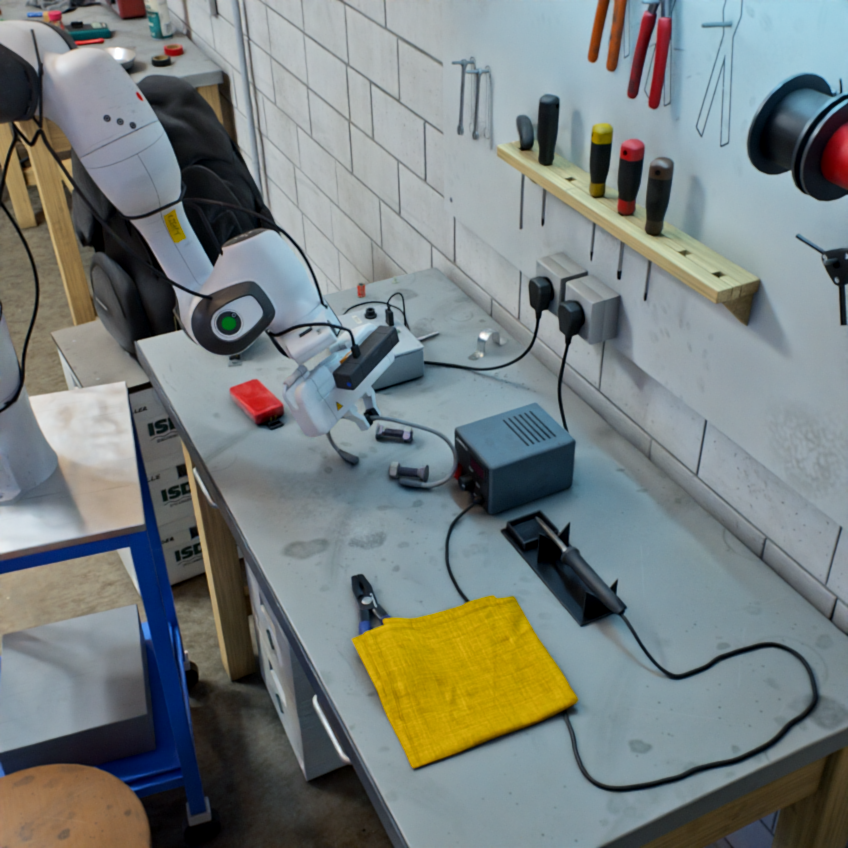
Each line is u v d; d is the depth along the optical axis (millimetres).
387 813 1136
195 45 3300
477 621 1341
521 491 1509
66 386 3345
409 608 1372
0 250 4096
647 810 1136
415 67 2014
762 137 1065
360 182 2439
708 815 1248
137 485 1678
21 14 3541
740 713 1234
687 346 1446
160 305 2224
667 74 1333
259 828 2091
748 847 1726
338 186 2574
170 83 2137
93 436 1785
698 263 1315
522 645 1307
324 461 1623
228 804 2135
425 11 1918
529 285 1645
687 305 1421
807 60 1131
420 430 1683
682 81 1312
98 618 2108
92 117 1317
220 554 2170
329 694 1264
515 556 1446
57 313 3711
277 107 2832
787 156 1045
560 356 1823
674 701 1248
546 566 1424
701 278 1284
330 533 1491
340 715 1239
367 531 1493
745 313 1310
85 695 1956
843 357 1197
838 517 1278
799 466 1313
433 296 2032
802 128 1023
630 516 1509
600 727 1219
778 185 1214
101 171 1344
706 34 1254
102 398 1875
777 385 1306
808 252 1200
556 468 1518
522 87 1646
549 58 1558
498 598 1378
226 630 2290
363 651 1294
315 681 1292
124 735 1932
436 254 2166
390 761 1187
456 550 1458
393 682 1255
